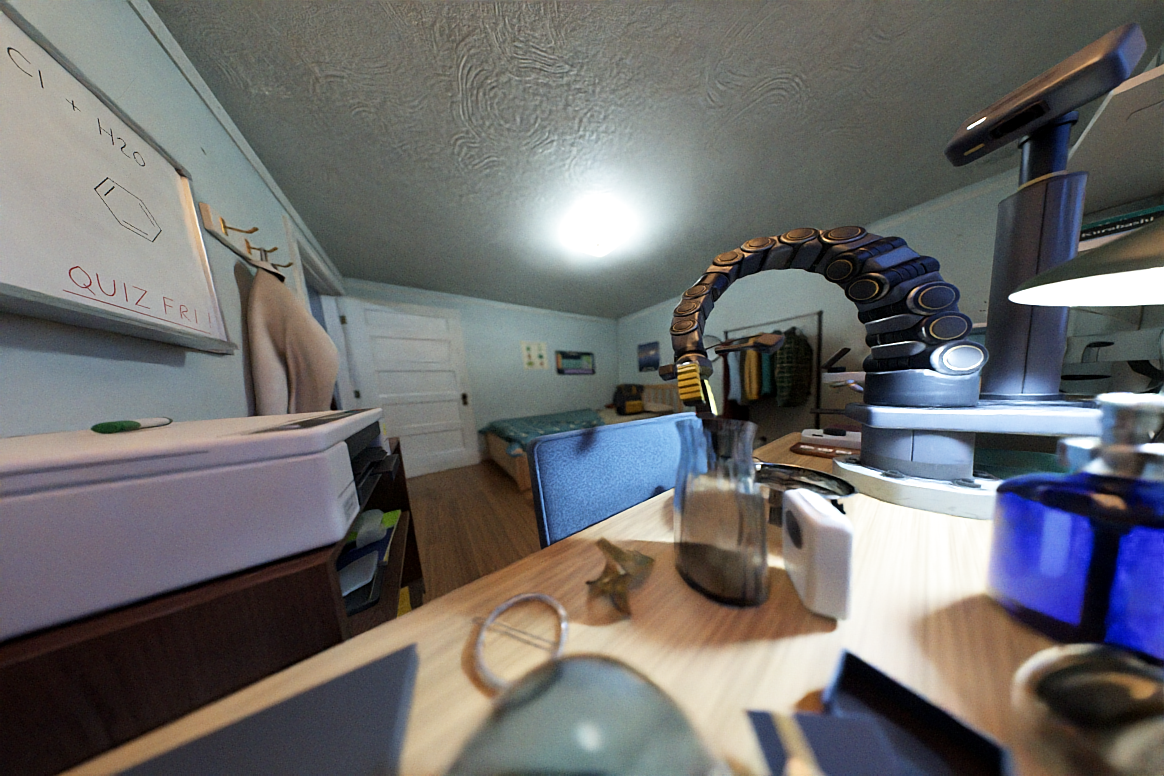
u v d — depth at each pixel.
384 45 0.635
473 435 2.303
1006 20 0.643
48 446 0.189
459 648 0.174
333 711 0.130
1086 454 0.150
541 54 0.666
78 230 0.366
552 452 0.352
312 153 0.906
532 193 1.141
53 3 0.386
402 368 1.970
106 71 0.447
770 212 1.351
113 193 0.419
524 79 0.718
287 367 0.770
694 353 0.328
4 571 0.145
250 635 0.187
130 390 0.407
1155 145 0.534
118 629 0.156
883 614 0.184
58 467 0.153
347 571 0.489
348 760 0.112
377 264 1.694
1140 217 0.645
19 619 0.148
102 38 0.449
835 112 0.850
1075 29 0.667
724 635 0.174
